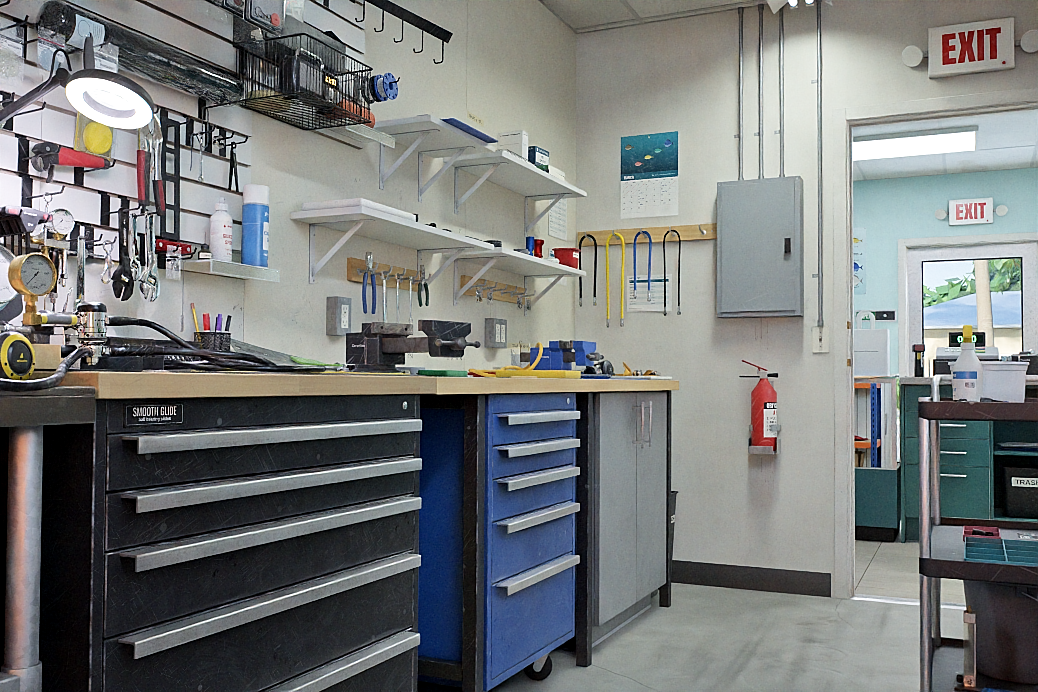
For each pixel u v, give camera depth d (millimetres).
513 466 2602
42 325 1524
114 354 1527
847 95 4163
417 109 3342
